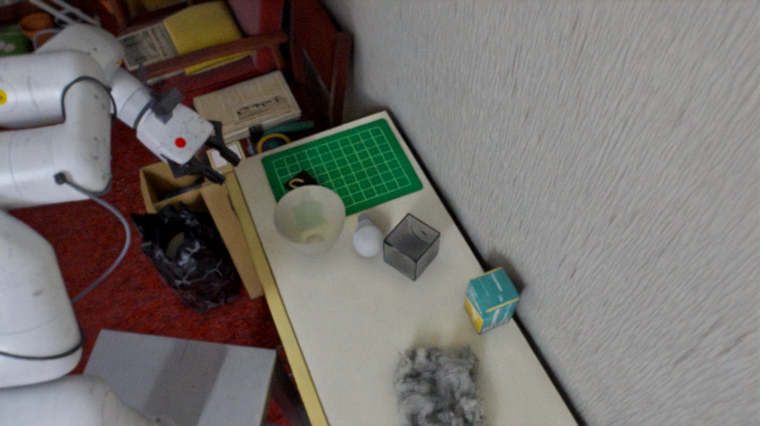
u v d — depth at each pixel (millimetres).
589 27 578
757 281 490
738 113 448
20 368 593
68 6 2629
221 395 944
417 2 969
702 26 450
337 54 1414
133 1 2243
